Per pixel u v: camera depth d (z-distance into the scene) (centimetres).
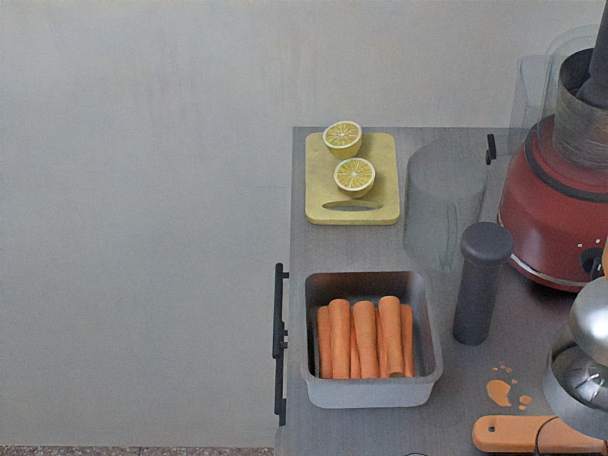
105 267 177.7
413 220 140.6
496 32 141.6
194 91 149.5
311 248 137.0
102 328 190.1
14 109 152.2
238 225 169.9
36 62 145.9
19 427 214.6
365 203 142.0
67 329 190.4
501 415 116.0
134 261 176.6
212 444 218.9
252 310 186.0
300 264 135.1
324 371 120.5
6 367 199.3
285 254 175.0
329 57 144.9
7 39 143.1
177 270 178.2
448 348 125.6
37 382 202.8
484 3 138.2
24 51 144.5
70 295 183.3
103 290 182.2
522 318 128.8
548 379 95.5
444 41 142.7
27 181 162.9
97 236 172.1
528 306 130.2
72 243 173.4
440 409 119.5
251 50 144.1
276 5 138.7
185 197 165.2
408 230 139.3
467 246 114.0
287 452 115.6
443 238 138.3
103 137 156.1
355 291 128.0
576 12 139.1
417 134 152.9
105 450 218.9
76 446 219.6
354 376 119.9
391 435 117.1
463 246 114.3
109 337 192.1
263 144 156.9
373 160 147.4
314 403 119.1
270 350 194.6
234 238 172.2
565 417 94.6
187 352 195.3
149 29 141.7
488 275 116.0
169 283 180.7
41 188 164.0
